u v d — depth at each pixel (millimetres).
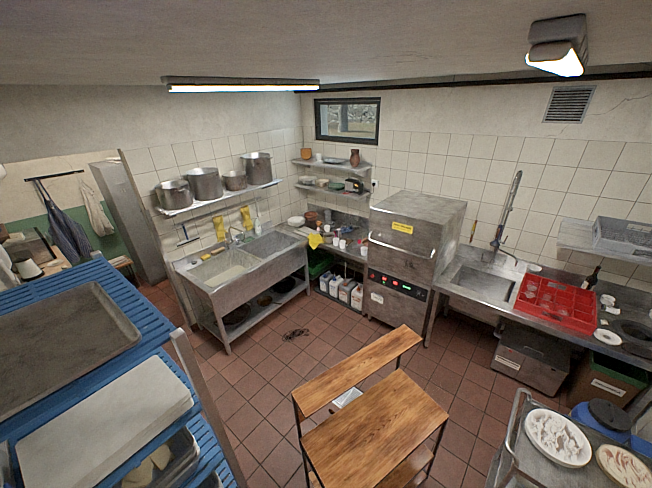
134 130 2326
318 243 3401
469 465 2094
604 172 2089
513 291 2493
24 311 896
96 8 379
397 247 2656
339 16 455
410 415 1631
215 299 2672
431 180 2939
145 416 910
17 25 451
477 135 2508
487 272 2763
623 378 2059
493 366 2748
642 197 2018
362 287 3574
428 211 2535
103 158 3688
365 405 1691
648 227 2062
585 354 2399
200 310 3366
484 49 902
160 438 911
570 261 2452
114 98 2167
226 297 2775
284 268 3331
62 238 3520
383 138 3088
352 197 3328
